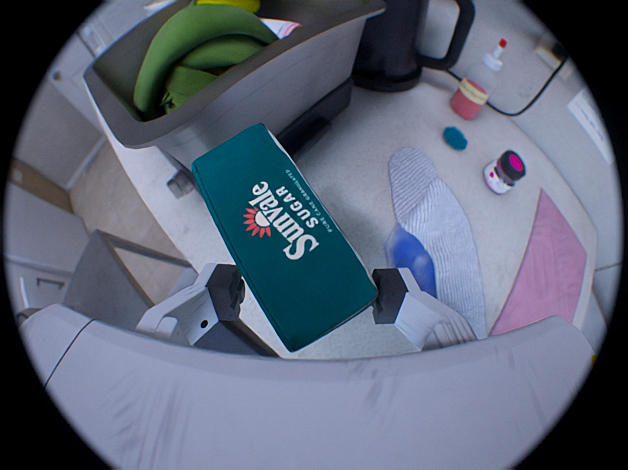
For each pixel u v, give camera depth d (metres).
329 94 0.242
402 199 0.267
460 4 0.151
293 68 0.144
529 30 0.151
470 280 0.236
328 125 0.253
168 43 0.103
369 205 0.270
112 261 0.432
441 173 0.281
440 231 0.253
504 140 0.301
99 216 1.276
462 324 0.059
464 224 0.256
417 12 0.192
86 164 1.442
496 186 0.257
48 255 0.683
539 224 0.256
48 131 0.873
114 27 0.285
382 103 0.318
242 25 0.115
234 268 0.086
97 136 1.398
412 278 0.083
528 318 0.218
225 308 0.080
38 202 0.762
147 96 0.128
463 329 0.057
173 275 1.149
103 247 0.443
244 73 0.101
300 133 0.250
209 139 0.134
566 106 0.192
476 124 0.309
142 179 0.294
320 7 0.177
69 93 0.812
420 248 0.254
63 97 0.840
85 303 0.400
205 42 0.122
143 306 0.403
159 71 0.116
